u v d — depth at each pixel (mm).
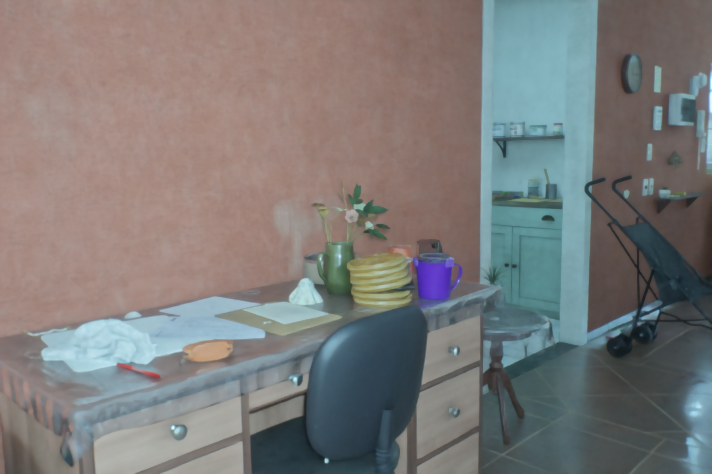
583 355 3769
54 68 1607
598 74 3851
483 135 2998
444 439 1961
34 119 1583
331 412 1406
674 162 4886
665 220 4888
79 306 1699
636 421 2841
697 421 2832
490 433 2740
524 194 5123
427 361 1867
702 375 3408
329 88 2285
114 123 1729
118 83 1729
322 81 2258
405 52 2566
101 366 1309
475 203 3010
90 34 1665
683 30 4849
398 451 1698
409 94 2604
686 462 2462
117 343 1342
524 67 5013
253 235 2093
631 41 4166
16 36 1539
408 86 2596
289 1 2125
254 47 2038
